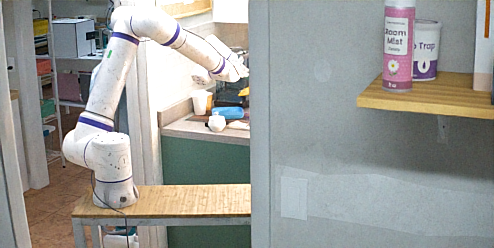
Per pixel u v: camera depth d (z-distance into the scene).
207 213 2.431
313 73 1.440
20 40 4.367
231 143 3.027
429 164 1.385
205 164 3.121
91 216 2.424
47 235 3.923
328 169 1.491
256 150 1.541
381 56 1.364
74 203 4.444
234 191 2.647
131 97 3.105
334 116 1.448
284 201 1.557
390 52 1.108
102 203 2.480
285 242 1.595
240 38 4.066
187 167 3.170
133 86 3.068
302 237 1.571
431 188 1.398
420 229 1.435
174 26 2.638
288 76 1.467
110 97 2.604
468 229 1.386
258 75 1.482
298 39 1.432
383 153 1.423
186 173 3.183
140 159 3.173
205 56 2.850
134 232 3.625
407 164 1.407
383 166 1.432
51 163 5.294
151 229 3.289
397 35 1.092
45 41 7.930
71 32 6.011
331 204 1.512
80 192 4.651
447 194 1.385
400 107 1.064
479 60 1.115
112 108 2.620
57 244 3.801
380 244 1.488
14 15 4.326
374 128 1.416
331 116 1.451
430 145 1.372
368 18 1.352
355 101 1.417
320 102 1.452
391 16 1.089
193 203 2.528
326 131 1.466
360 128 1.430
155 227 3.274
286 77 1.470
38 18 8.306
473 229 1.381
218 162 3.087
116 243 3.569
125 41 2.629
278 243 1.604
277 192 1.564
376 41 1.359
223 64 2.958
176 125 3.210
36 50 8.126
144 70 3.030
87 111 2.587
